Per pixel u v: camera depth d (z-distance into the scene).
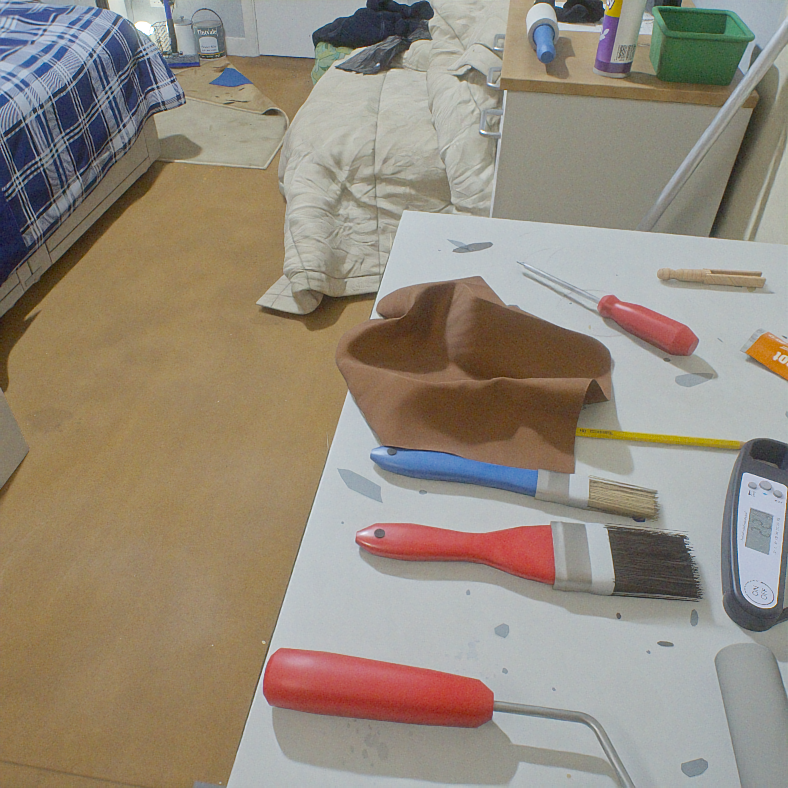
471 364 0.605
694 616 0.441
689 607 0.446
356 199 2.071
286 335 1.976
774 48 0.895
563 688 0.405
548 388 0.544
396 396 0.548
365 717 0.378
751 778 0.348
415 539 0.465
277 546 1.439
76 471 1.581
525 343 0.612
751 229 1.028
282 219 2.484
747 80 0.926
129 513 1.495
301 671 0.381
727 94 1.006
